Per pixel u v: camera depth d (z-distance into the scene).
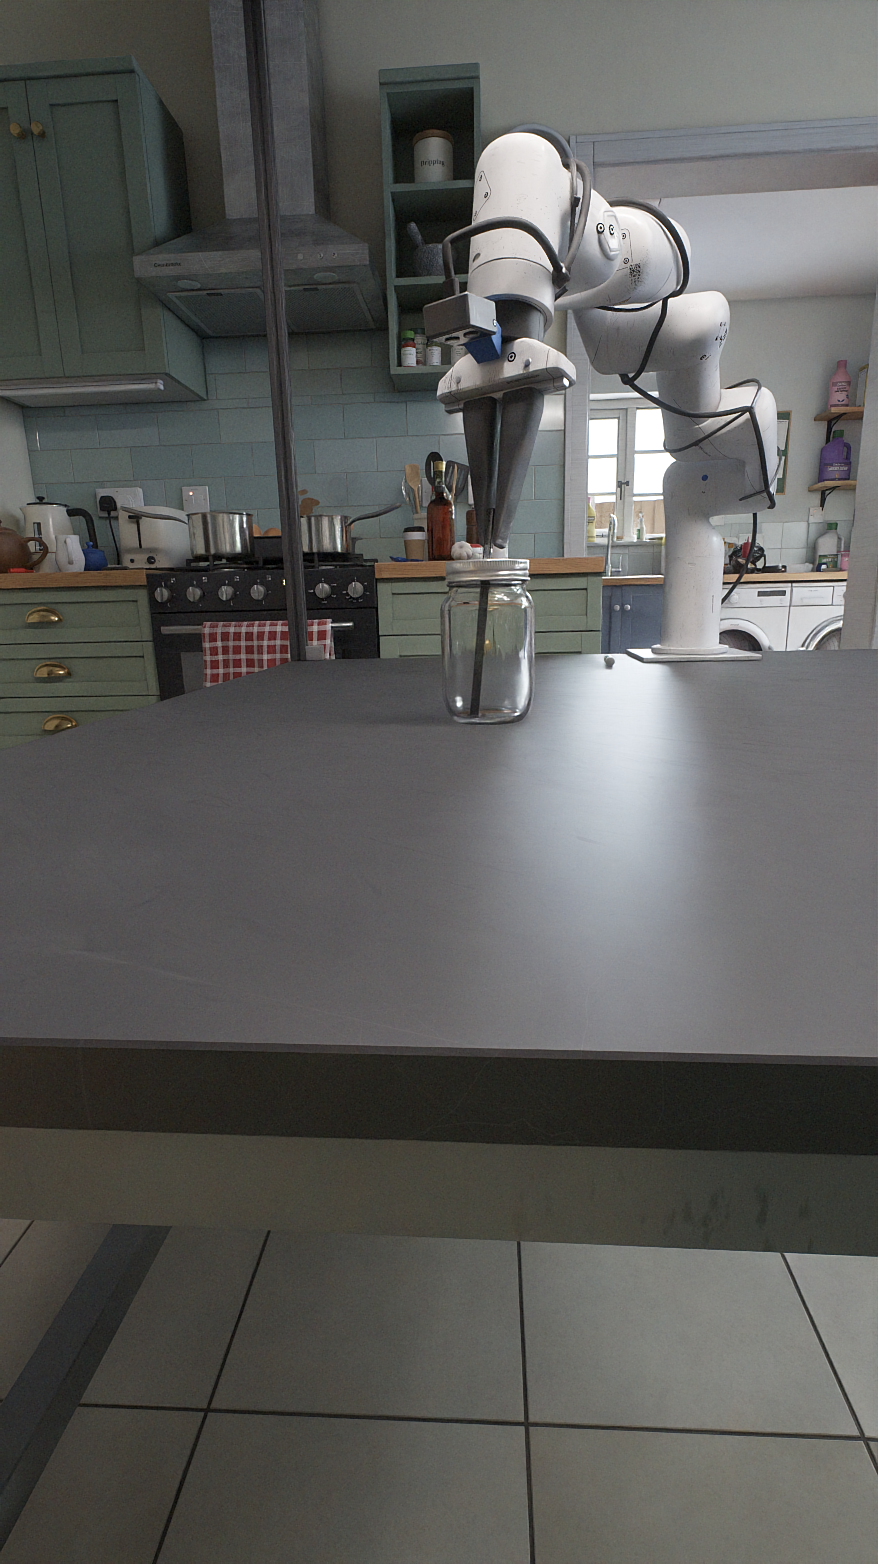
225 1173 0.219
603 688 0.914
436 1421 0.788
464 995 0.219
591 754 0.541
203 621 2.003
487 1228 0.217
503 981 0.226
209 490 2.512
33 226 2.068
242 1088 0.200
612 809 0.403
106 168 2.031
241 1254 0.994
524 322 0.631
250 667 1.960
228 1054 0.198
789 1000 0.212
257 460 2.480
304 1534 0.694
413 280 2.153
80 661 2.082
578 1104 0.193
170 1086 0.201
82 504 2.547
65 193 2.051
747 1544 0.678
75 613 2.050
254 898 0.294
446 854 0.339
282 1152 0.216
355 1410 0.799
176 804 0.435
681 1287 0.930
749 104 2.167
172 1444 0.771
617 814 0.393
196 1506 0.718
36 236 2.074
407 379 2.271
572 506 2.446
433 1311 0.908
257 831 0.380
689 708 0.741
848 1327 0.875
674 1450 0.754
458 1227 0.218
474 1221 0.217
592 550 4.690
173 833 0.380
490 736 0.621
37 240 2.076
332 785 0.470
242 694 0.947
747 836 0.353
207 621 2.002
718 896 0.285
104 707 2.102
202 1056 0.198
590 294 0.819
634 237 0.787
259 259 1.913
